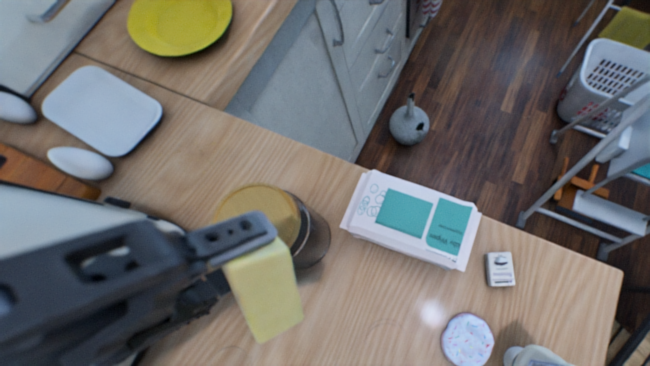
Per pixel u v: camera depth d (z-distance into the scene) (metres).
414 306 0.323
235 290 0.128
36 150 0.360
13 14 0.340
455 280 0.332
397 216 0.293
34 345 0.078
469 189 1.323
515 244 0.344
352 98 0.924
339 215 0.348
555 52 1.534
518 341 0.317
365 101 1.048
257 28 0.420
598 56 1.290
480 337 0.304
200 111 0.380
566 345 0.317
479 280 0.332
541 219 1.295
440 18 1.573
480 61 1.507
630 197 1.332
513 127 1.411
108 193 0.348
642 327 0.712
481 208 1.301
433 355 0.311
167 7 0.415
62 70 0.390
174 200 0.348
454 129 1.401
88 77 0.379
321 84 0.720
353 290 0.326
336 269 0.332
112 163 0.358
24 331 0.064
